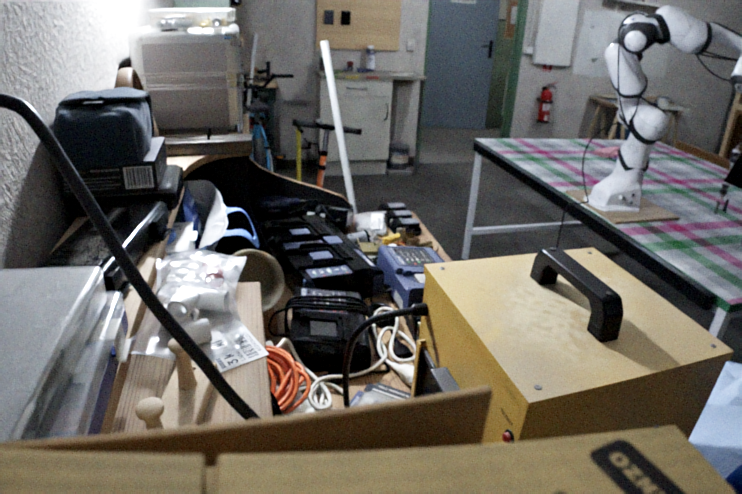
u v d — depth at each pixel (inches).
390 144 176.48
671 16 57.24
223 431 6.07
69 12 27.99
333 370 37.26
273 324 40.65
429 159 196.11
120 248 12.67
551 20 173.74
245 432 6.16
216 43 41.68
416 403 6.71
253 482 4.71
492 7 224.28
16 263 20.62
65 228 27.05
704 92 206.92
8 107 11.62
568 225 122.67
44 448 5.51
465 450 5.66
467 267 24.96
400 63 169.26
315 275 43.86
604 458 5.89
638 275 117.65
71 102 24.40
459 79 238.13
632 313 21.79
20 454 4.31
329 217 55.72
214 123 44.62
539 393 16.90
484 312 21.36
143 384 16.82
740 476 22.84
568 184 82.57
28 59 22.29
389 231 61.59
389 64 168.47
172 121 43.52
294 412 30.90
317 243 48.34
